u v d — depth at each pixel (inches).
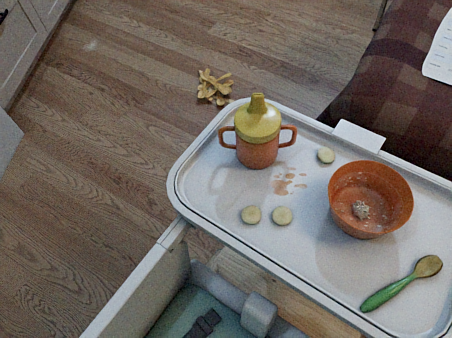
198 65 71.78
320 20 76.74
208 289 27.52
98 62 73.99
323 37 73.89
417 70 26.81
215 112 65.14
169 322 25.76
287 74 69.03
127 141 62.87
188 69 71.35
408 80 25.97
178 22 79.25
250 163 23.32
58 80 71.91
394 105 24.66
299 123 25.29
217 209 22.58
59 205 57.00
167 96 67.89
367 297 19.33
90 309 48.37
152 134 63.36
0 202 57.93
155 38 76.88
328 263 20.40
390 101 24.82
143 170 59.52
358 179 22.15
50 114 67.26
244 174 23.79
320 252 20.76
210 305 26.23
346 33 74.11
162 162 60.13
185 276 27.22
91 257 52.19
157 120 64.96
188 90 68.38
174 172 23.50
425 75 26.64
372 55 27.89
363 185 22.43
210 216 22.36
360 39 72.92
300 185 23.09
